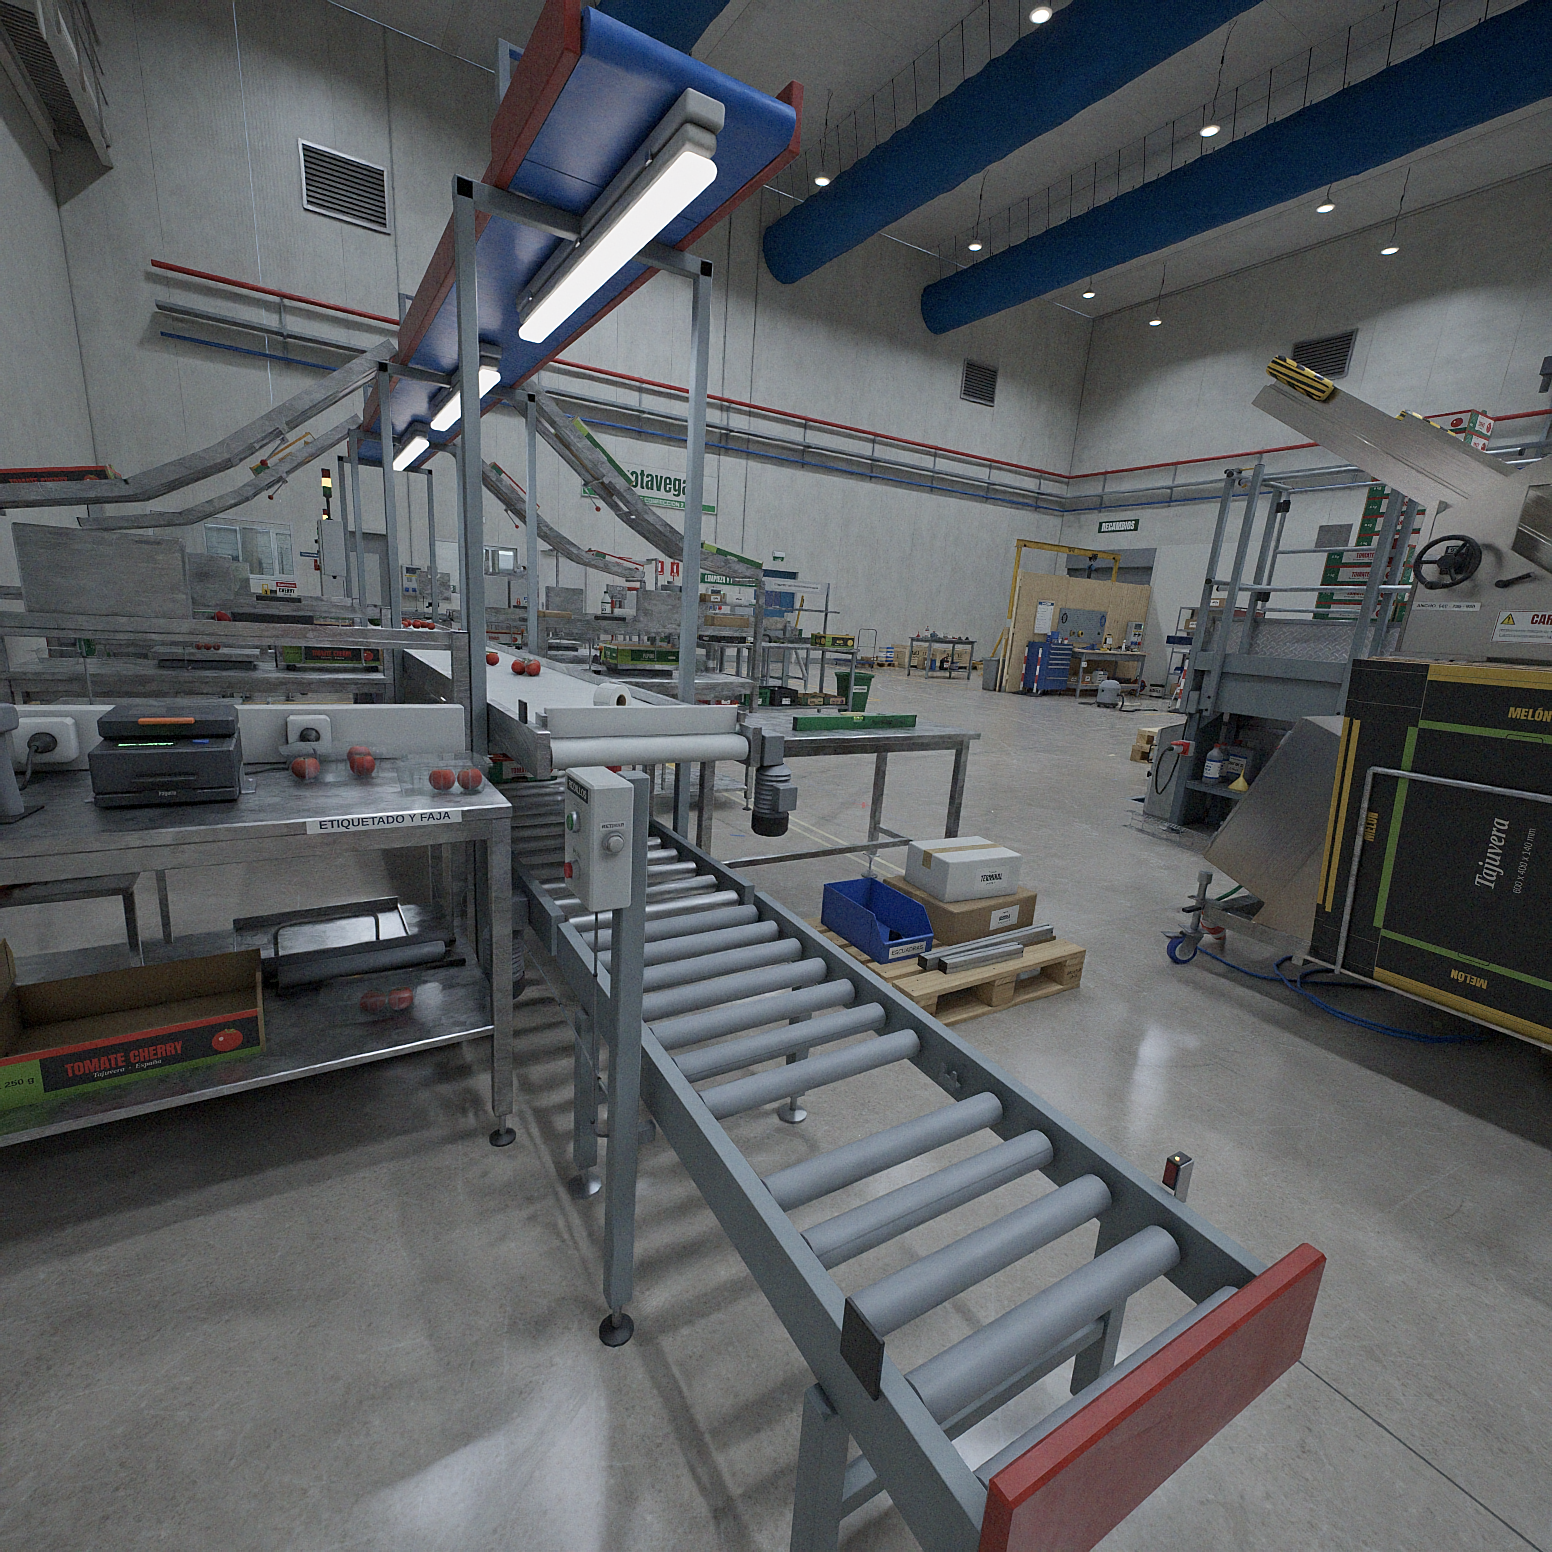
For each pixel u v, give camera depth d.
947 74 12.152
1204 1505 1.120
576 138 1.587
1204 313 18.608
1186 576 15.155
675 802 2.429
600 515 15.368
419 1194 1.575
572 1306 1.351
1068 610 14.579
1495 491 2.099
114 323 11.211
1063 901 3.511
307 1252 1.428
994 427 20.139
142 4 10.689
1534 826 1.865
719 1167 1.046
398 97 12.282
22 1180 1.559
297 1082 1.899
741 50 11.933
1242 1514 1.114
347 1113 1.800
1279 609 4.720
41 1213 1.484
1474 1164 1.906
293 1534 1.017
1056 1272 1.491
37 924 2.641
